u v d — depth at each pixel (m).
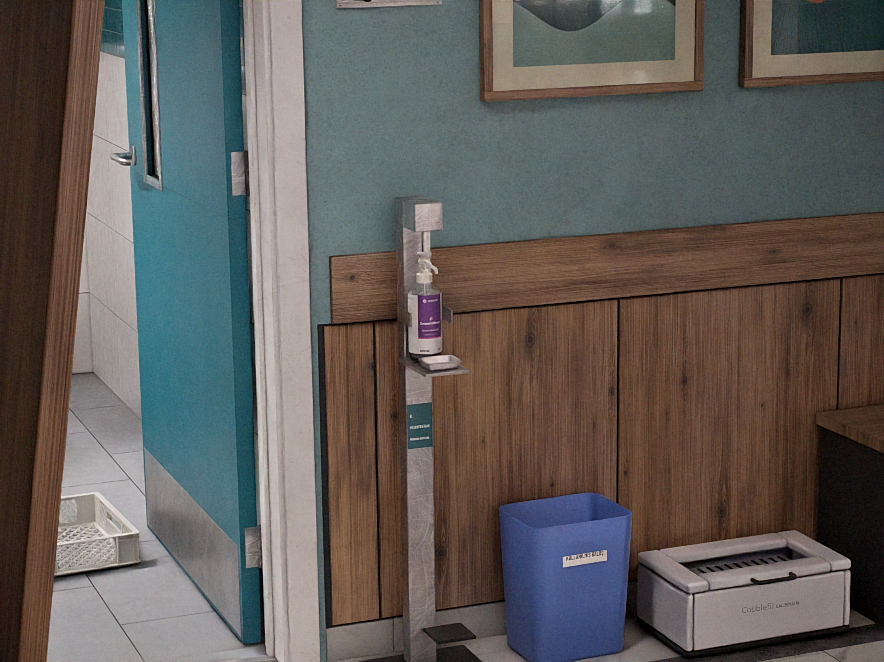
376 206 4.323
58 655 4.548
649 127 4.532
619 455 4.665
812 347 4.805
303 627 4.438
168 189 4.859
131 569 5.130
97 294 7.093
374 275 4.335
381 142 4.298
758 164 4.657
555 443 4.595
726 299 4.690
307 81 4.210
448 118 4.345
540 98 4.387
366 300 4.339
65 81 1.335
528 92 4.373
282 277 4.259
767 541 4.716
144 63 5.011
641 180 4.550
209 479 4.739
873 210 4.800
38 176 1.406
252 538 4.534
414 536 4.378
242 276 4.404
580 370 4.582
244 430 4.477
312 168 4.251
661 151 4.555
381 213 4.330
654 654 4.506
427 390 4.321
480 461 4.532
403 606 4.444
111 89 6.562
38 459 1.376
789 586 4.527
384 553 4.487
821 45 4.632
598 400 4.615
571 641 4.453
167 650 4.570
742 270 4.678
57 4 1.372
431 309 4.202
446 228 4.394
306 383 4.327
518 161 4.427
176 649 4.575
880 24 4.680
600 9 4.405
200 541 4.877
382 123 4.290
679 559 4.629
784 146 4.673
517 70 4.360
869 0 4.656
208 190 4.501
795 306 4.765
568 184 4.484
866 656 4.477
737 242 4.658
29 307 1.415
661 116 4.538
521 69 4.363
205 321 4.636
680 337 4.663
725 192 4.638
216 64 4.339
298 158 4.221
